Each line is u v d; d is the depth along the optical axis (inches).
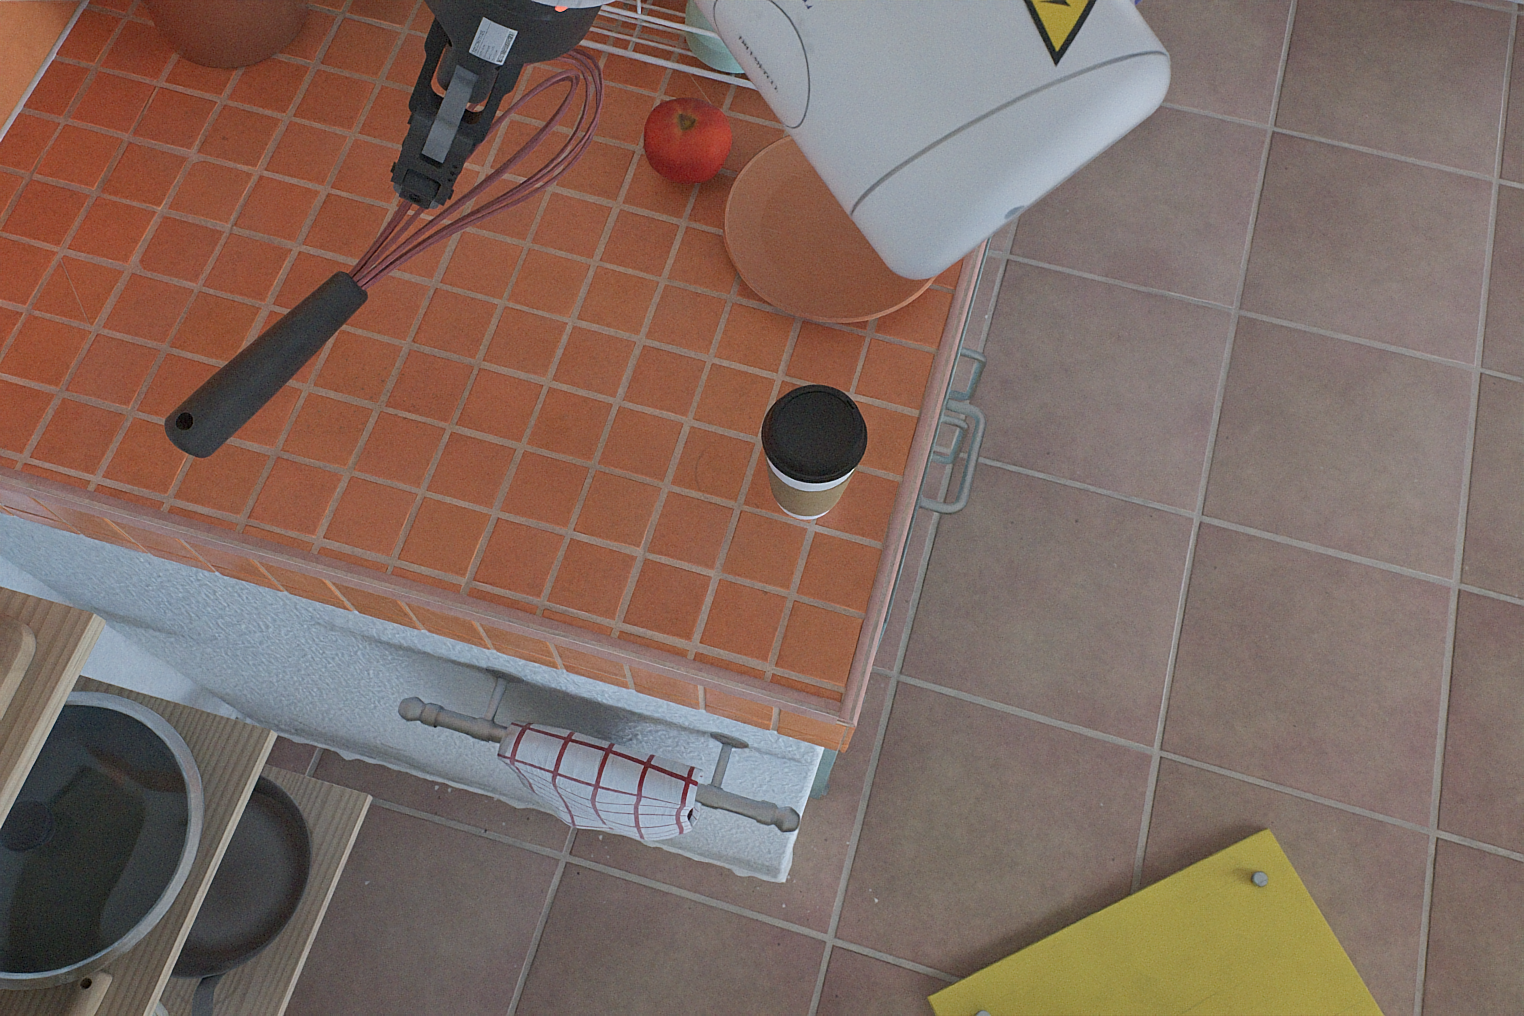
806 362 36.75
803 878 66.91
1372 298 80.40
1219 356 78.74
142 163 38.87
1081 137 13.84
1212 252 81.49
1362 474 75.95
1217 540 74.28
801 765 39.09
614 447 35.65
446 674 41.93
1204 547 74.11
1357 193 83.27
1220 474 75.82
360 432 35.71
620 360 36.68
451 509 34.89
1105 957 65.31
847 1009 64.65
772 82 15.07
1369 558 74.02
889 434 35.93
